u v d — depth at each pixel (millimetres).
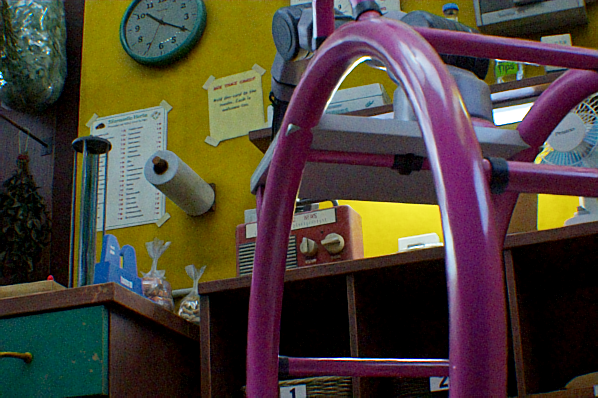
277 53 2151
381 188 1682
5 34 2646
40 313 1932
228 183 2568
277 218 1567
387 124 1502
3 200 2685
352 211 2149
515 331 1867
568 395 1799
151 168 2401
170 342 2089
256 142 2401
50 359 1879
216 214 2552
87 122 2773
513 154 1578
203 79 2692
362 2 1221
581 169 979
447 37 1250
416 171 1584
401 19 1729
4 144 2918
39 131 2888
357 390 1932
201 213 2530
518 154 1573
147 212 2618
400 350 2241
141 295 1989
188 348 2160
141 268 2575
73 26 2970
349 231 2122
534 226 1979
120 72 2792
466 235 907
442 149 954
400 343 2250
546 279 2112
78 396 1836
